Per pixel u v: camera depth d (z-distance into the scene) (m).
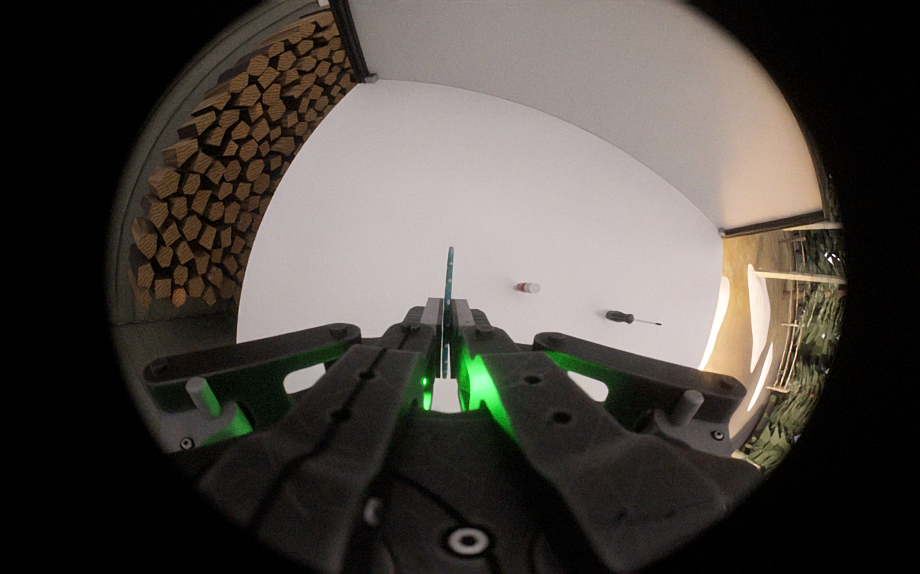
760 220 0.414
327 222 0.512
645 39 0.152
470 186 0.557
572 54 0.310
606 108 0.468
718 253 0.684
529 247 0.566
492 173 0.565
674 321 0.620
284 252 0.493
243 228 0.795
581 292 0.576
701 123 0.299
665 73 0.223
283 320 0.484
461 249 0.547
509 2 0.175
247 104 0.389
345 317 0.508
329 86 0.827
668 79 0.236
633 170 0.627
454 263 0.544
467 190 0.556
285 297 0.489
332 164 0.518
